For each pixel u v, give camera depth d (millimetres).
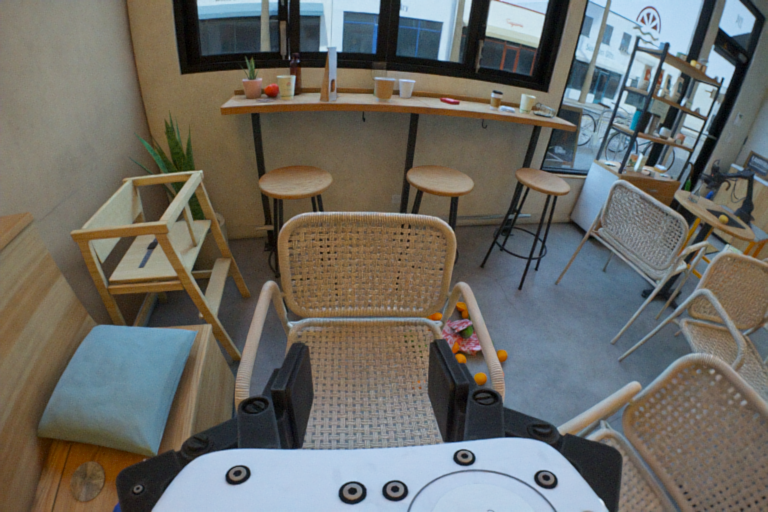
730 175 1485
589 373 1388
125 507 53
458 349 1400
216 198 1803
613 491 62
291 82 1313
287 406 101
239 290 1558
